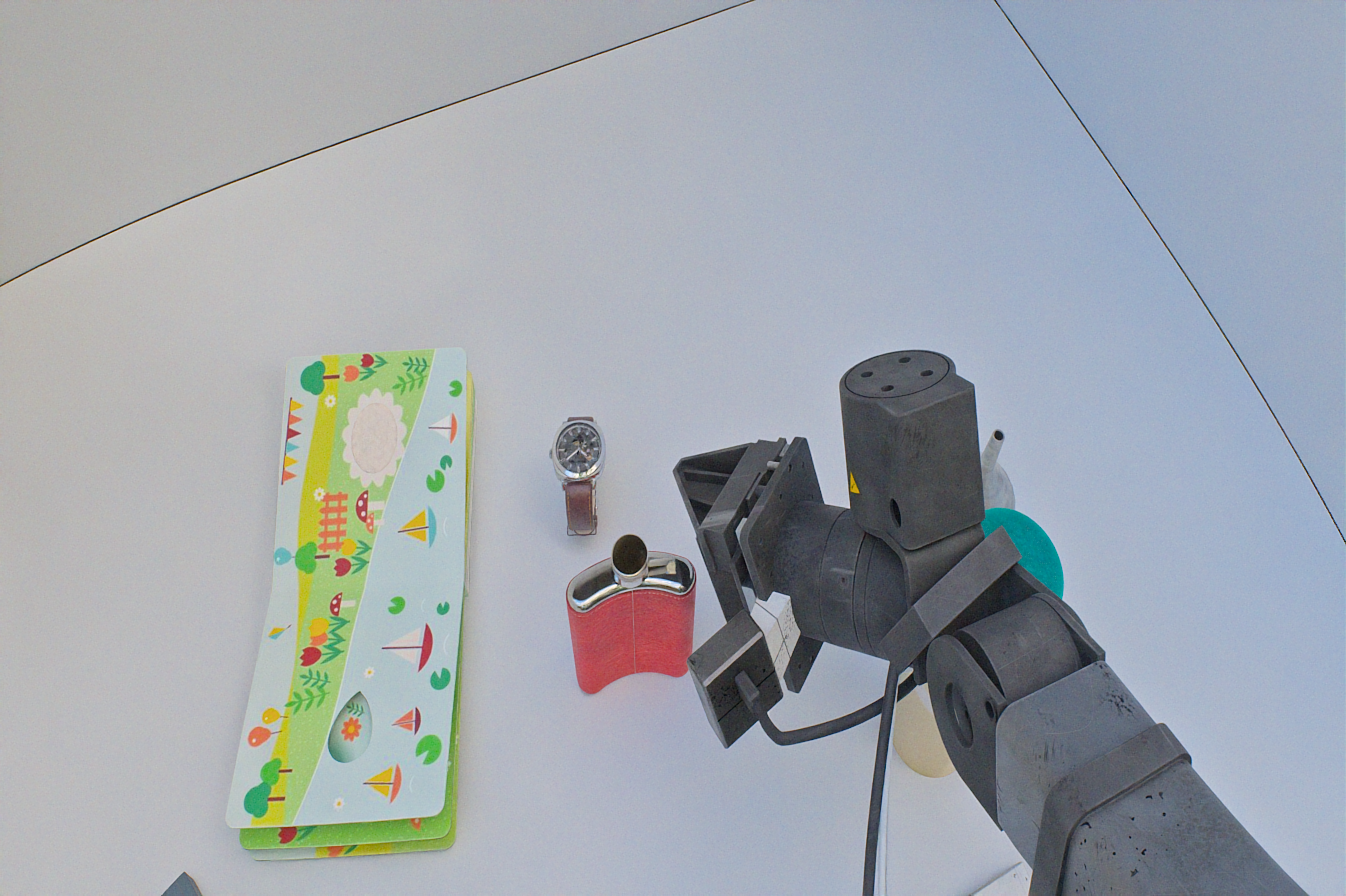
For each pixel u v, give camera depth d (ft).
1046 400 2.794
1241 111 2.636
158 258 2.963
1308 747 2.330
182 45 2.738
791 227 3.073
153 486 2.606
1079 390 2.812
